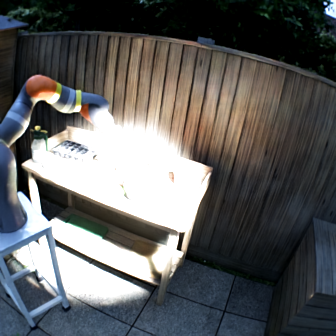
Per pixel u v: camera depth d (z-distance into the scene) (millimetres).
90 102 1448
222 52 1670
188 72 1815
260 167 1901
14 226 1244
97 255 2078
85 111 1511
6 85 2263
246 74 1679
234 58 1661
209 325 1840
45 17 8546
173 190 1834
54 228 2261
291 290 1648
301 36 3499
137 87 1993
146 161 2098
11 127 1145
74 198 2740
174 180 1850
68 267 2144
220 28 4169
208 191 2139
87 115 1521
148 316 1862
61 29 8542
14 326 1463
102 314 1807
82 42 1992
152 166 1887
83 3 6331
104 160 2059
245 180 1994
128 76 1989
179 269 2334
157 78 1914
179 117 1980
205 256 2433
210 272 2341
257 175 1934
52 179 1753
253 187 1983
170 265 1721
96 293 1971
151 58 1859
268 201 1989
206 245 2365
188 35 7490
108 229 2365
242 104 1772
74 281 2031
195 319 1884
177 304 1997
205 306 2005
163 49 1803
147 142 2164
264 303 2056
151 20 7483
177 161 2001
